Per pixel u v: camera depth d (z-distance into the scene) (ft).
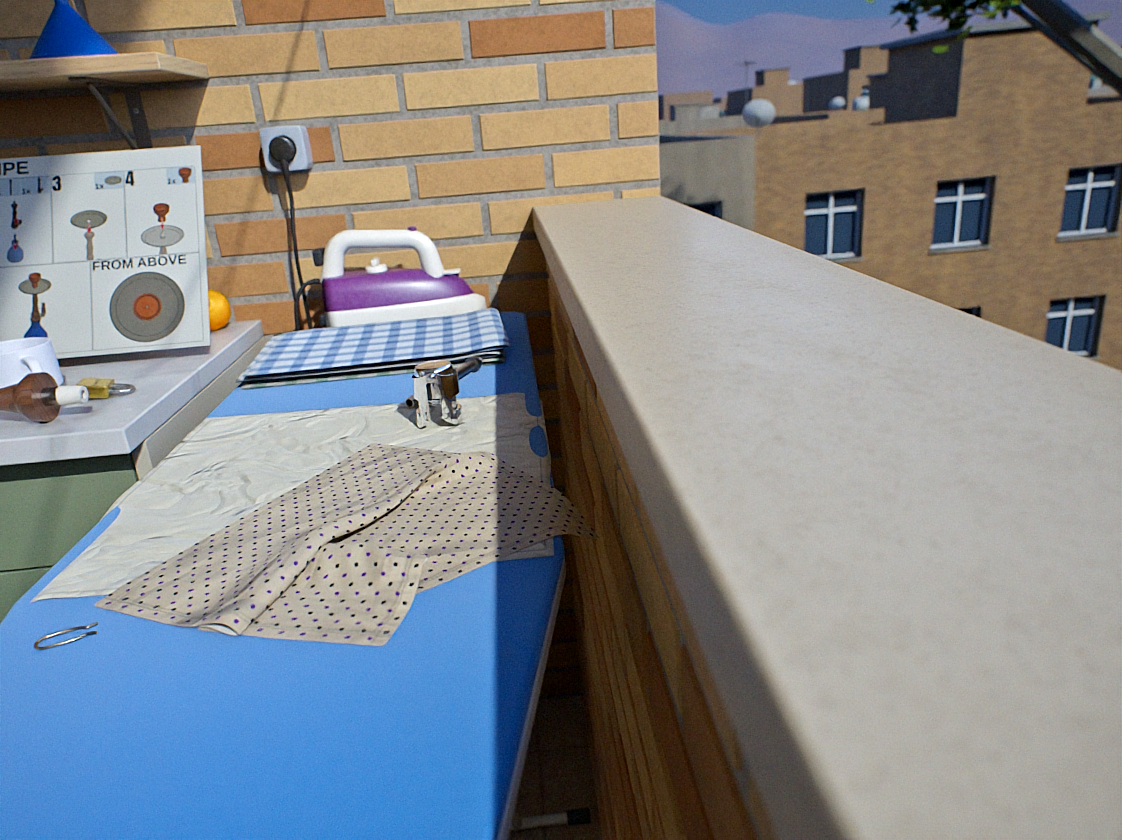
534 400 2.777
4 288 3.820
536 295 4.677
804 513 0.860
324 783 1.188
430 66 4.248
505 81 4.289
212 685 1.427
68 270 3.841
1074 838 0.470
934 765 0.526
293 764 1.230
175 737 1.309
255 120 4.270
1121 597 0.682
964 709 0.571
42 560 3.204
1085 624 0.651
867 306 1.705
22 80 3.653
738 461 1.001
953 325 1.513
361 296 4.177
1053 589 0.699
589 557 3.410
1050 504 0.840
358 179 4.398
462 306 4.315
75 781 1.237
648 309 1.842
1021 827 0.479
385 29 4.167
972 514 0.832
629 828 2.665
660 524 1.043
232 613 1.574
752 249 2.521
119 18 4.071
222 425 2.770
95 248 3.860
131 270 3.850
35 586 1.816
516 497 2.038
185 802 1.178
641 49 4.295
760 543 0.808
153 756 1.273
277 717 1.333
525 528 1.874
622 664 2.372
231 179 4.353
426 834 1.088
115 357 3.977
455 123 4.340
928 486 0.899
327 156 4.347
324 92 4.245
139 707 1.388
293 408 2.900
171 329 3.815
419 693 1.361
